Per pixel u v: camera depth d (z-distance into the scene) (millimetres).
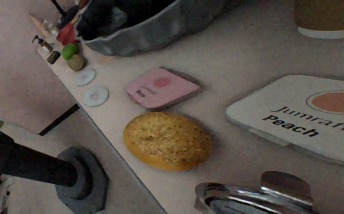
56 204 968
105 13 325
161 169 143
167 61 191
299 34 116
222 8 146
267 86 108
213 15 145
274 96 103
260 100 107
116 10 314
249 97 112
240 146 112
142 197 635
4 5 678
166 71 172
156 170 145
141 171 155
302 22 105
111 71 264
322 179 84
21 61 888
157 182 140
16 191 1400
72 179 788
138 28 162
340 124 81
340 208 77
